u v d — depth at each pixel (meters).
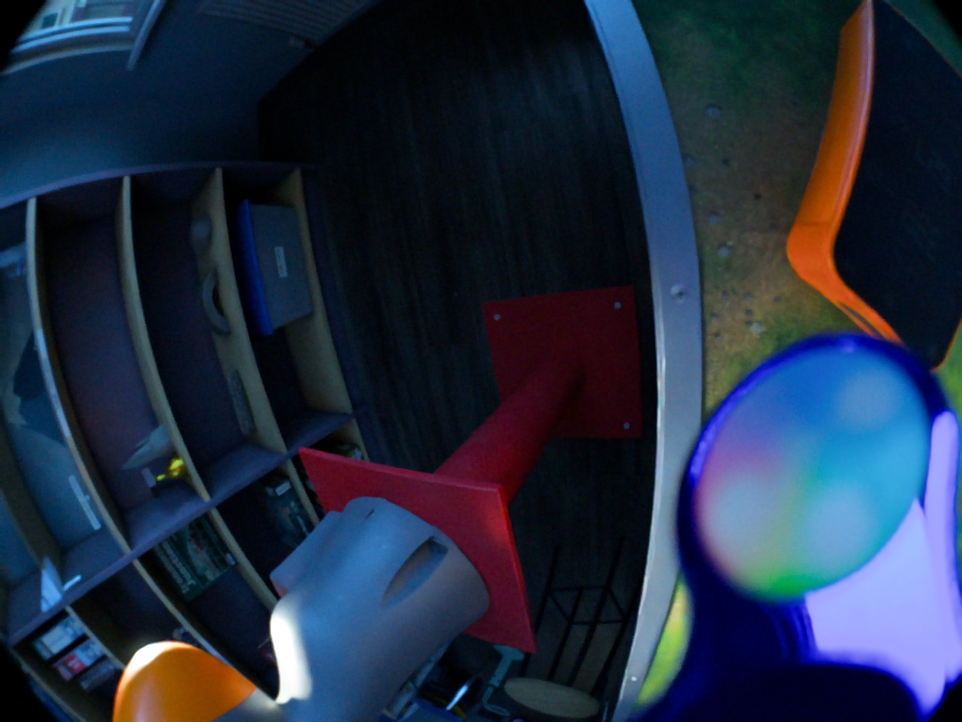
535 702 0.762
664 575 0.138
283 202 1.261
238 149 1.198
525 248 1.033
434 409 1.393
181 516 0.747
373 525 0.361
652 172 0.095
